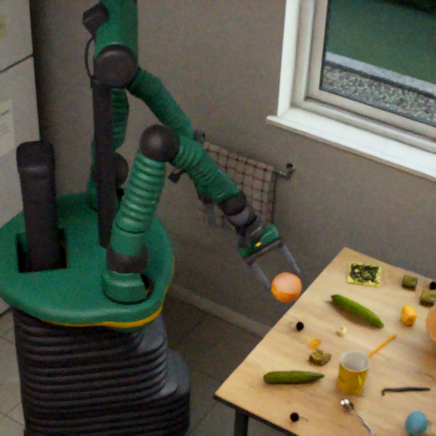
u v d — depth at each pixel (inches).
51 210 94.77
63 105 150.52
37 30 145.39
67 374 104.26
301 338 108.79
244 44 124.99
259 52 124.29
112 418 110.43
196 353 147.55
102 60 80.36
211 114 134.24
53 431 110.14
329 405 100.41
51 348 100.11
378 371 104.76
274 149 131.03
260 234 96.90
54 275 96.83
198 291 154.53
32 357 100.99
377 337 109.27
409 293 115.86
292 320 111.25
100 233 100.00
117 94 98.32
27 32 132.51
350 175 125.98
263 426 135.75
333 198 129.51
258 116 129.72
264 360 105.69
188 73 132.84
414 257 126.73
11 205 143.34
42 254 97.49
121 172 103.93
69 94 148.48
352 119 126.19
